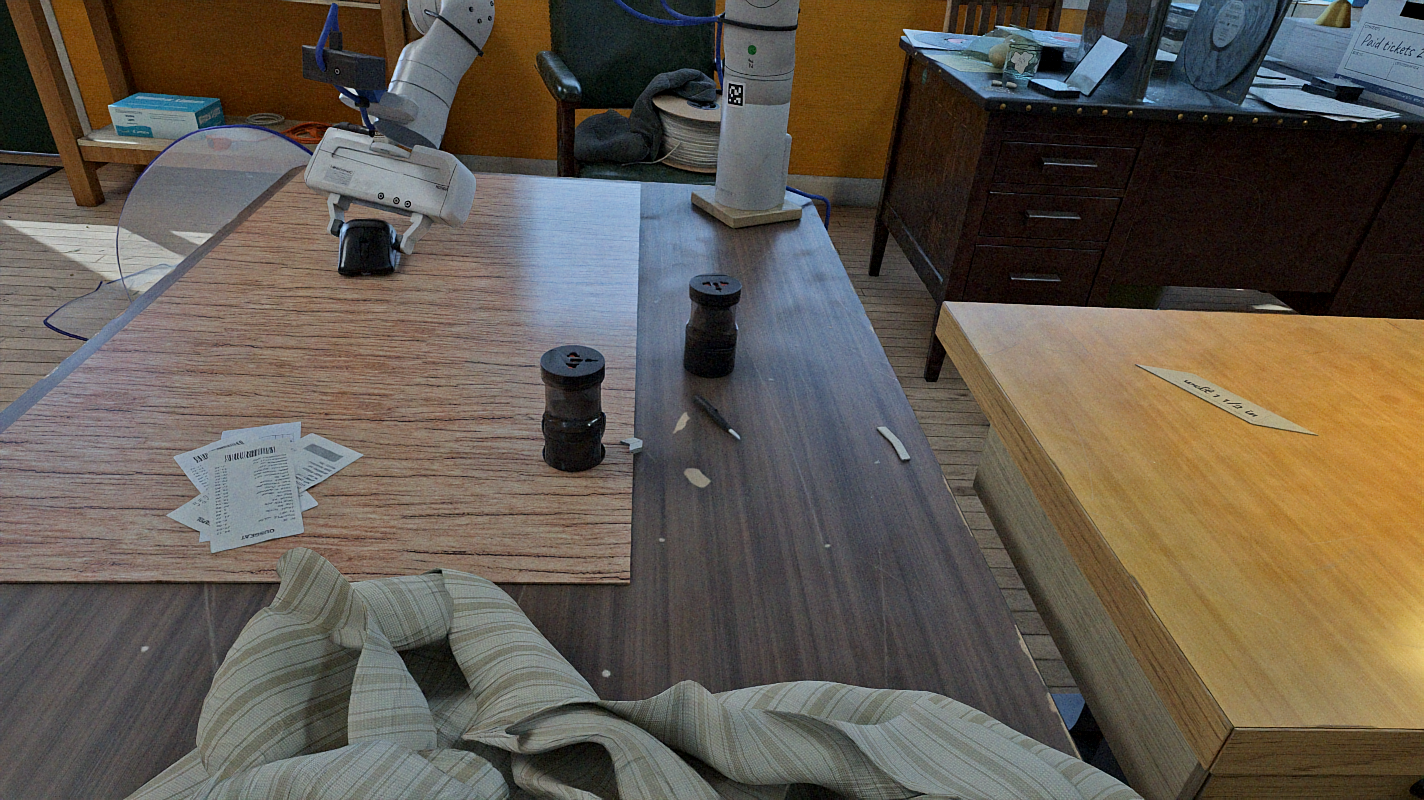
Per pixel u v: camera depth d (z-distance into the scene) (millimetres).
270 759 393
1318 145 2095
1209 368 872
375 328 853
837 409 797
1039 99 1961
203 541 583
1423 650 557
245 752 390
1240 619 566
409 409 737
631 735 399
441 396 758
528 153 3416
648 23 2558
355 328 850
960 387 2361
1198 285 2275
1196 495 682
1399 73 2147
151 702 479
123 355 774
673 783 393
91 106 3226
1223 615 568
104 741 458
